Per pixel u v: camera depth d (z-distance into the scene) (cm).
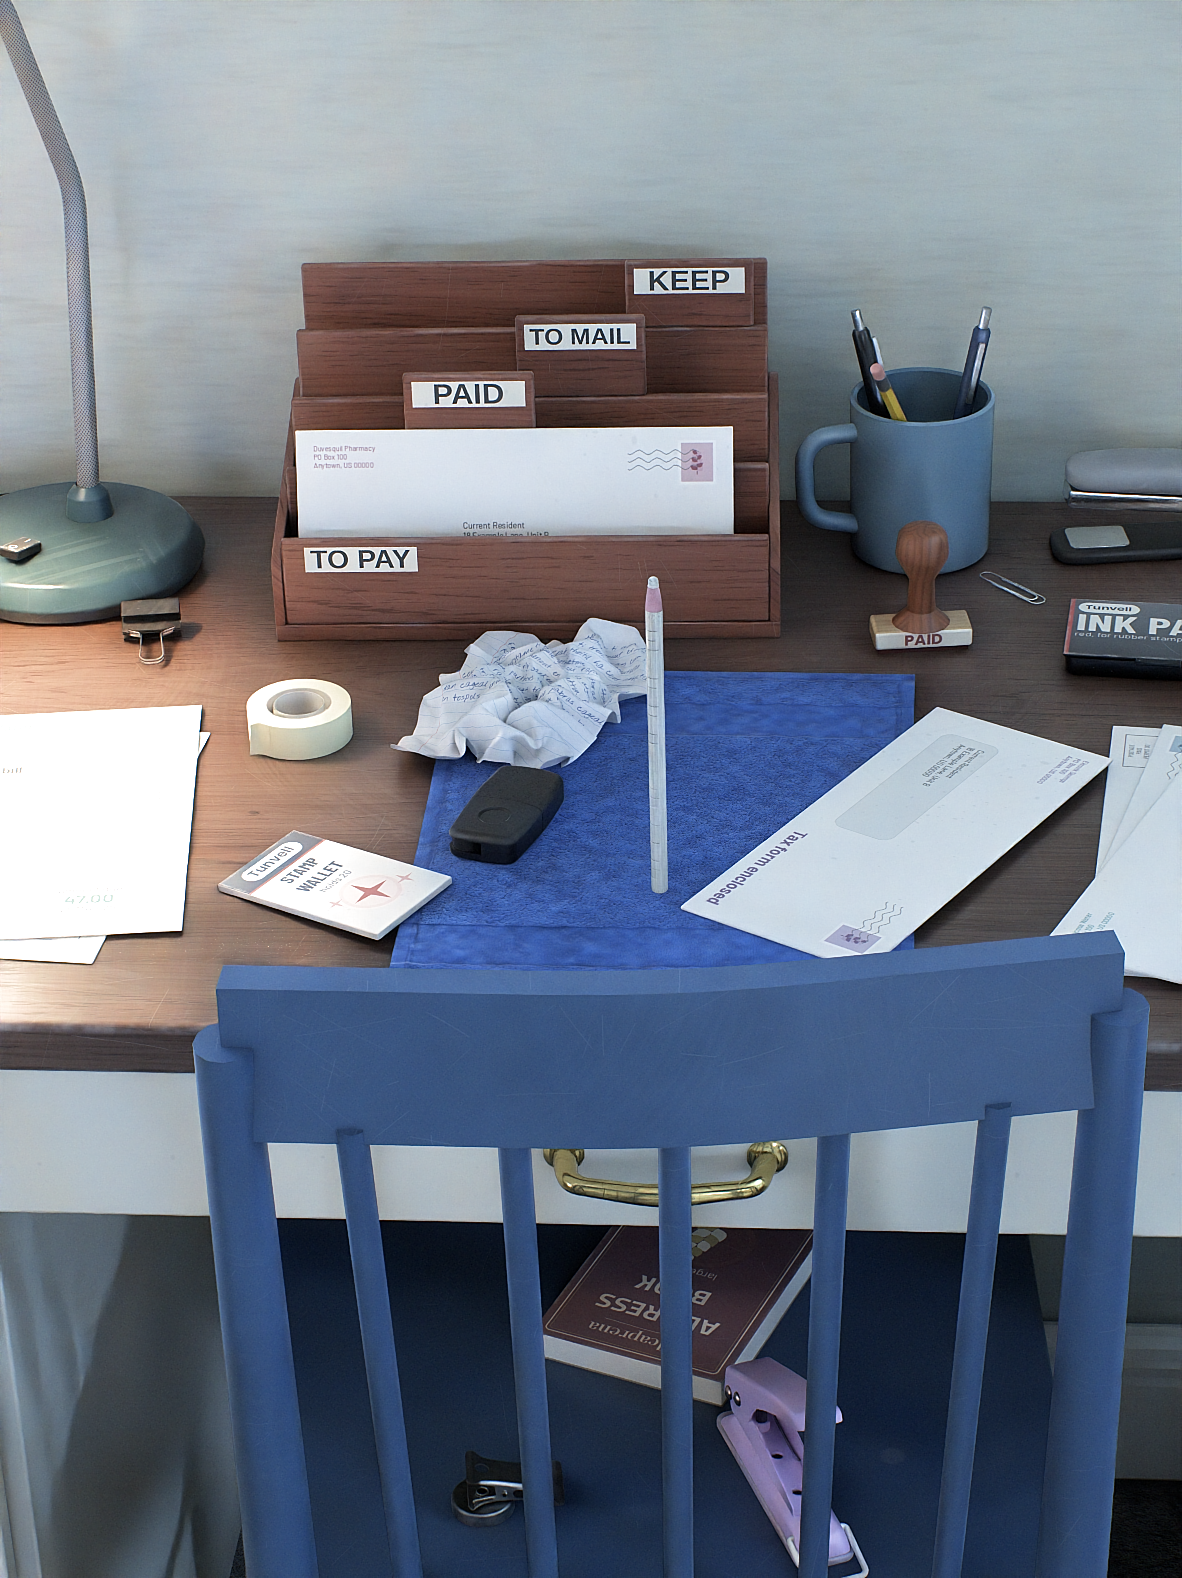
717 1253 200.9
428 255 215.3
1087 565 210.3
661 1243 158.2
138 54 210.6
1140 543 210.7
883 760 189.7
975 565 210.7
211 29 209.5
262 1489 165.8
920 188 211.1
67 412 222.1
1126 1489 254.0
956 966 150.0
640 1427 190.8
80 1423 200.9
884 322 215.3
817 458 219.9
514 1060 150.7
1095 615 201.6
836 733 193.0
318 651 203.6
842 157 210.5
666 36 207.7
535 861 182.4
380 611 203.6
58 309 218.8
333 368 209.9
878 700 196.0
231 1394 163.0
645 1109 151.6
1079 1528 169.1
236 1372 161.7
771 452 207.1
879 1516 184.3
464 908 178.6
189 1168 175.6
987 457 207.9
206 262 216.6
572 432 202.0
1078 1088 153.6
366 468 202.9
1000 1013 151.2
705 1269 199.6
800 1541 171.5
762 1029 150.0
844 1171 155.4
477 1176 174.6
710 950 174.7
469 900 179.3
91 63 211.0
